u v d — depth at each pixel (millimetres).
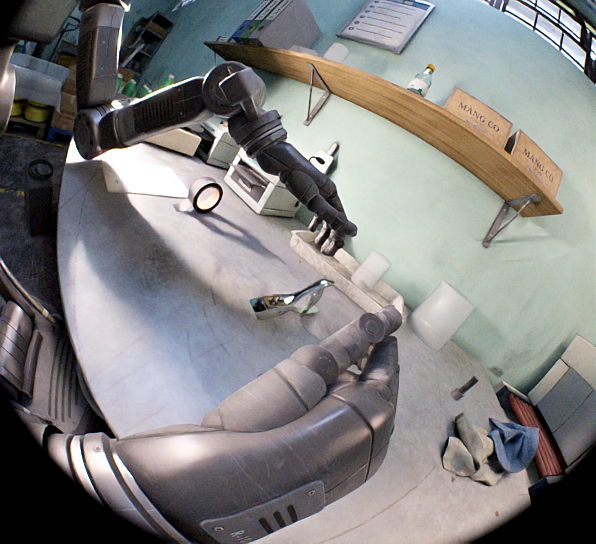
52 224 503
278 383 54
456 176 629
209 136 743
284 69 829
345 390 58
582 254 355
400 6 701
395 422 176
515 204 492
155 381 98
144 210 272
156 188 345
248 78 135
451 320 593
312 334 288
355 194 766
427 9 646
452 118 434
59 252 98
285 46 780
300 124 874
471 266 587
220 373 149
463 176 619
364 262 736
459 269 604
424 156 677
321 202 238
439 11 634
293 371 61
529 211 446
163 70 1678
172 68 1557
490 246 564
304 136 862
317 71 677
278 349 225
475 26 564
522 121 512
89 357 65
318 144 835
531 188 362
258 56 810
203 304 216
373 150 750
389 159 725
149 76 1908
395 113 634
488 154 430
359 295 460
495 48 535
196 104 203
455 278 607
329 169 806
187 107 203
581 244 363
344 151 792
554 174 326
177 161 543
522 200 437
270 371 62
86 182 195
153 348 123
